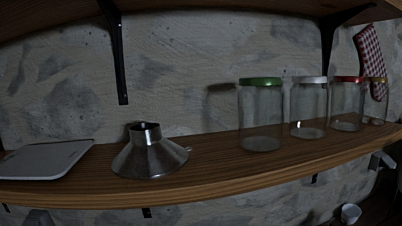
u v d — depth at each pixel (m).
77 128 0.374
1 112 0.321
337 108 0.491
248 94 0.429
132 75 0.375
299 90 0.452
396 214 0.484
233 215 0.499
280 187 0.508
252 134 0.394
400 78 0.546
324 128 0.384
